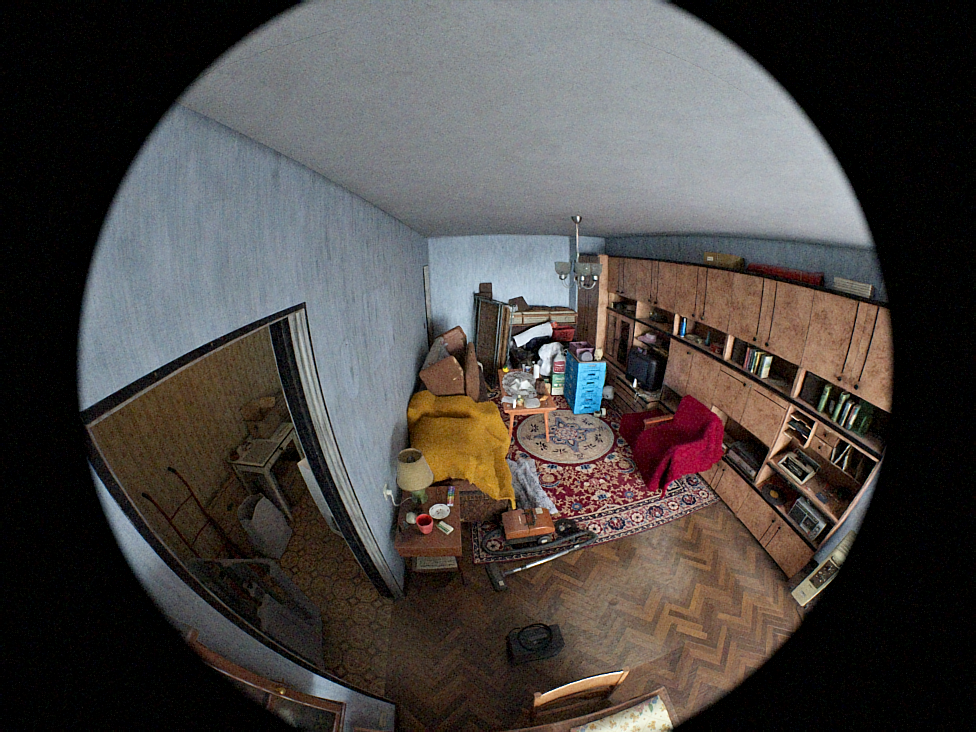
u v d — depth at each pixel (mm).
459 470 2108
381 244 2027
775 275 1586
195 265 384
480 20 246
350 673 996
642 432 2821
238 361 2253
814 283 1199
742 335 1959
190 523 1248
